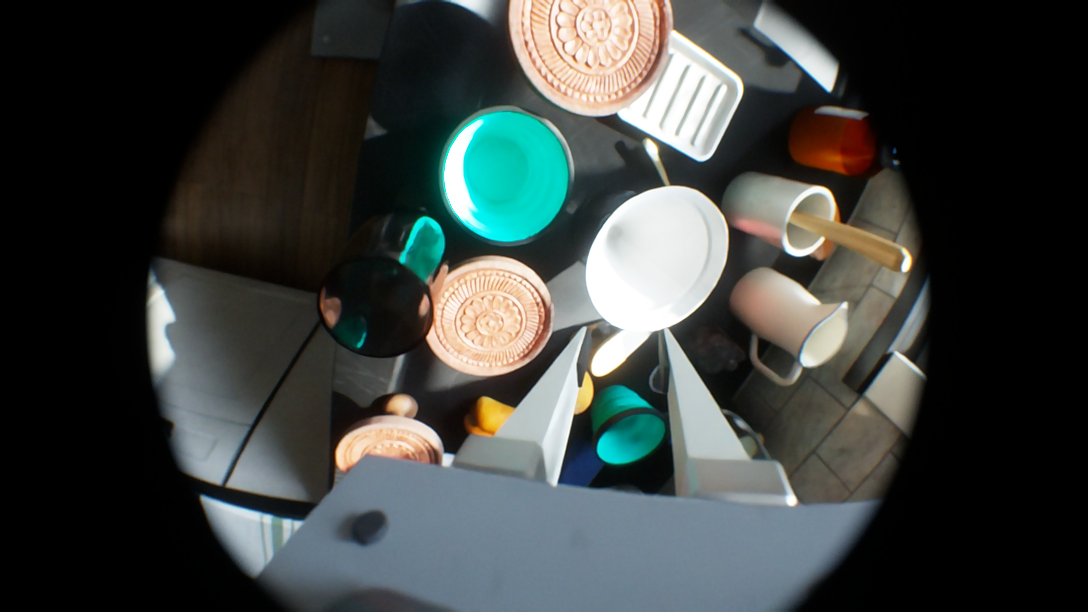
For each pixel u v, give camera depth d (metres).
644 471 0.637
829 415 0.423
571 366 0.121
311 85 0.934
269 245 1.138
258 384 0.746
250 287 1.042
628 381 0.508
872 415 0.369
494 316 0.303
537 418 0.094
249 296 1.012
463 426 0.489
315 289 1.252
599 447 0.477
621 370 0.494
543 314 0.314
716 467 0.066
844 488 0.377
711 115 0.331
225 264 1.131
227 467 0.554
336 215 1.142
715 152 0.361
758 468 0.064
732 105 0.325
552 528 0.052
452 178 0.276
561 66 0.219
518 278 0.291
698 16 0.289
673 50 0.298
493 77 0.290
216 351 0.778
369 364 0.410
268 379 0.771
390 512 0.056
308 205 1.105
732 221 0.385
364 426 0.338
